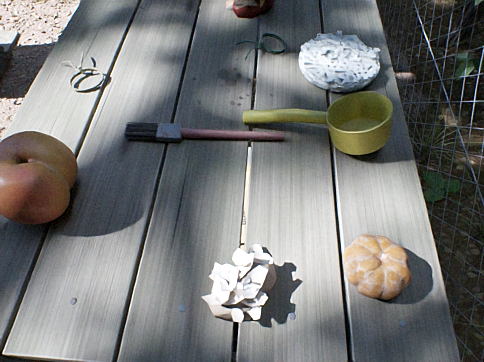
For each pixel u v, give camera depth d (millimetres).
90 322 323
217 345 316
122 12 581
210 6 598
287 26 576
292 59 532
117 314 328
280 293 343
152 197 398
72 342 313
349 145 407
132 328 321
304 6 609
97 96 476
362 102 437
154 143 437
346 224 385
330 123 433
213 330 322
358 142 399
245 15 581
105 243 365
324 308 337
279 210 392
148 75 503
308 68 492
